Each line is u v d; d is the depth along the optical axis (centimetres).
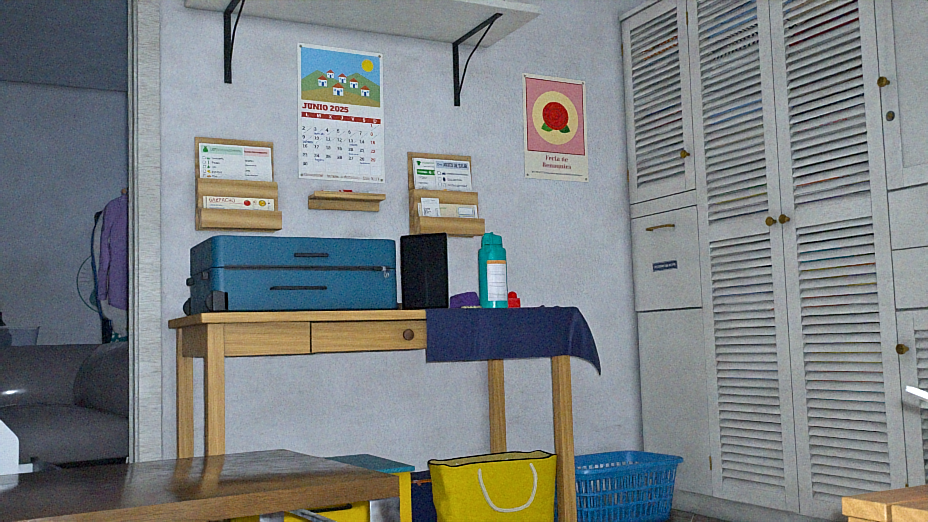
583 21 378.1
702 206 340.7
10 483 172.8
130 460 288.6
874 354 275.1
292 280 260.3
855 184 282.1
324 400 314.1
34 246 591.5
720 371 333.2
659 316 362.5
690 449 345.8
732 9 359.3
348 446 316.5
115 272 455.0
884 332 270.7
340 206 321.5
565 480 294.0
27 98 597.3
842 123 285.8
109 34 512.0
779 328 306.8
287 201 314.2
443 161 341.4
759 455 314.6
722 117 332.2
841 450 285.4
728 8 330.2
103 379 351.3
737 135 326.3
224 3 301.5
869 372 277.0
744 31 324.5
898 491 113.0
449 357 275.6
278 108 315.7
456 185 341.7
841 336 285.6
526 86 362.4
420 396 330.4
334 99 325.1
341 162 324.3
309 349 260.4
